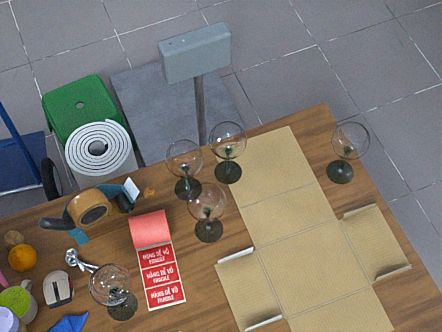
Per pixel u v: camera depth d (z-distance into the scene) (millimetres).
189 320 1533
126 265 1604
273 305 1547
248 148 1772
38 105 2724
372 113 2693
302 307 1544
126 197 1669
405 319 1531
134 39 2906
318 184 1714
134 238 1565
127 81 2687
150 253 1617
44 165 2348
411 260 1606
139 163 2577
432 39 2896
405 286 1572
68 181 2537
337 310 1539
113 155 1907
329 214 1669
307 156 1762
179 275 1590
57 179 2420
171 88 2667
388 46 2877
